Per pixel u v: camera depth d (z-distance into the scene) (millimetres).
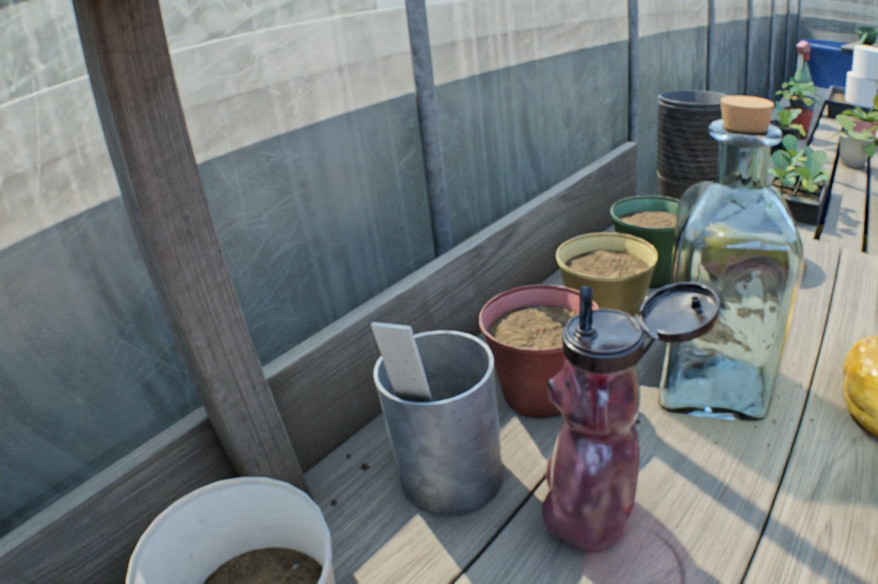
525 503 352
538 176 859
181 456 310
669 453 371
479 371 361
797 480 327
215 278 274
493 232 518
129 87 214
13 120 296
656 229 523
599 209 689
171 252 251
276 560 282
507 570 307
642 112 1137
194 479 320
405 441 321
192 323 269
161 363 446
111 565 278
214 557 276
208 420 321
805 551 278
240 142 460
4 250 320
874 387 336
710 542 301
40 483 367
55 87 315
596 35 906
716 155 596
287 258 531
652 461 367
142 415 439
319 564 278
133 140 222
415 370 291
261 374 311
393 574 312
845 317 478
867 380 343
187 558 262
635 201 599
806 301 513
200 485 324
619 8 930
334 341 392
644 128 1164
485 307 430
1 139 293
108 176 374
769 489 326
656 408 414
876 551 262
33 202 331
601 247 527
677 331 261
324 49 488
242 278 495
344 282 597
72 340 377
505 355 390
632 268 487
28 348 348
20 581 230
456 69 654
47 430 369
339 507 362
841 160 1105
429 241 692
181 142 241
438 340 364
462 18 622
